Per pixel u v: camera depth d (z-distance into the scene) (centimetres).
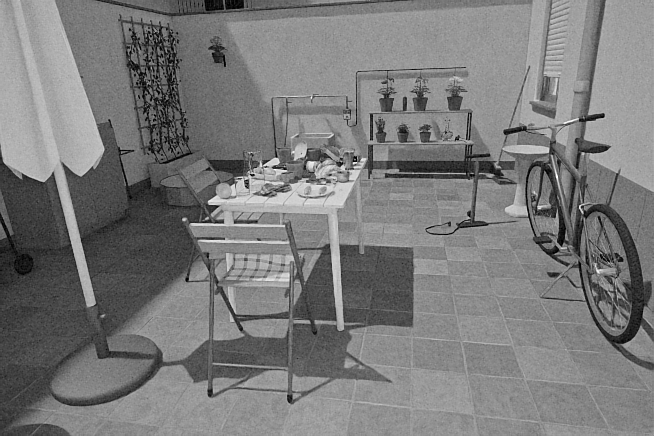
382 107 541.6
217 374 199.7
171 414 177.2
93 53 441.2
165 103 560.6
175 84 584.4
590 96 328.0
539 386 185.0
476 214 400.2
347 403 179.7
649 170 244.1
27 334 236.8
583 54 318.9
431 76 543.4
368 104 569.3
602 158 304.4
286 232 164.8
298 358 209.0
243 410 177.9
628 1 273.7
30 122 156.6
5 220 350.3
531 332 222.3
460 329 227.0
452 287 270.3
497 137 552.3
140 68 513.1
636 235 254.7
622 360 199.0
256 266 200.1
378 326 232.2
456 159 571.0
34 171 160.1
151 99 530.0
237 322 225.2
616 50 288.0
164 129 571.8
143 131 527.2
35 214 345.6
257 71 582.7
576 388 183.1
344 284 278.9
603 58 307.4
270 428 168.5
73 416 178.1
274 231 164.8
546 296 255.7
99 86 451.0
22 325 245.7
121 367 196.4
